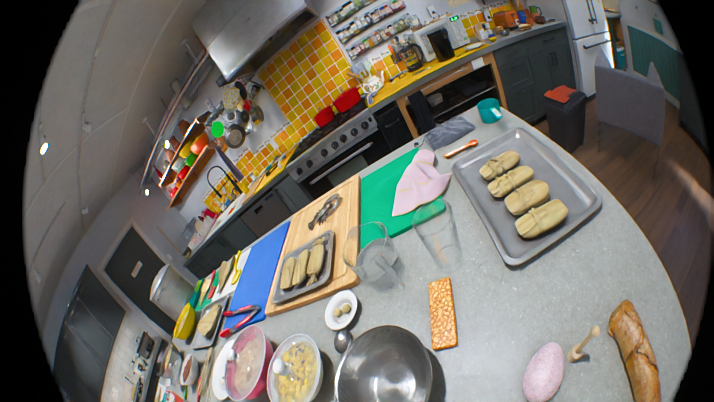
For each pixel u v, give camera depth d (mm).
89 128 473
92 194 1001
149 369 1181
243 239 2433
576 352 161
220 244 2477
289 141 2464
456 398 247
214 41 1238
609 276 189
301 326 518
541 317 245
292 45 1846
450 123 713
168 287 1024
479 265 373
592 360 147
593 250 234
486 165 479
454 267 402
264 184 1997
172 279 1077
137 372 1123
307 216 864
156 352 1381
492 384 231
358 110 1782
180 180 2416
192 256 2570
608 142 1055
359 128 1761
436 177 542
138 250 1977
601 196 264
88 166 739
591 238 247
